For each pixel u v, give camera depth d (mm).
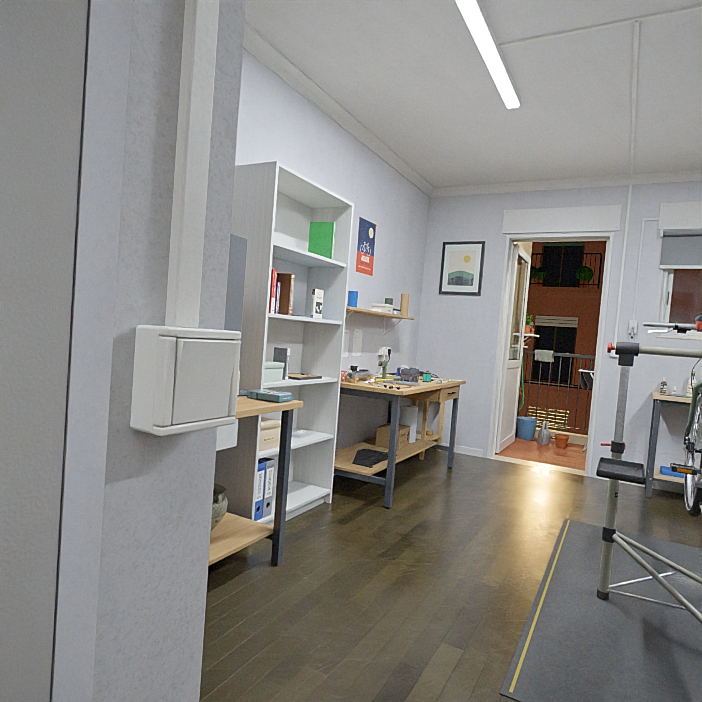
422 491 3654
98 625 331
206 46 353
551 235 4616
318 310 3146
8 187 298
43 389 327
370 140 3894
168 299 356
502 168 4373
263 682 1567
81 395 337
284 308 2834
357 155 3798
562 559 2648
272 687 1548
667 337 4189
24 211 307
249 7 2428
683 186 4144
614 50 2547
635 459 4302
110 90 324
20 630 327
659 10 2227
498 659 1771
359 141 3806
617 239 4367
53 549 342
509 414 5463
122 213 321
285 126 3014
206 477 407
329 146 3452
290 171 2586
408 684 1608
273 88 2889
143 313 341
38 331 321
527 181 4643
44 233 319
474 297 4946
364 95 3232
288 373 3123
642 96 2977
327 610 1999
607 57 2612
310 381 2945
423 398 3950
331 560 2439
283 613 1954
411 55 2733
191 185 352
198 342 337
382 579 2288
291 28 2572
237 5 392
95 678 333
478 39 2442
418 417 5216
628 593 2327
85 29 331
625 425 4337
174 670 395
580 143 3720
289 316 2707
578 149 3833
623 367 2217
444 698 1558
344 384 3334
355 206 3838
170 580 383
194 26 344
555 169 4298
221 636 1781
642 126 3366
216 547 2119
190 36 346
